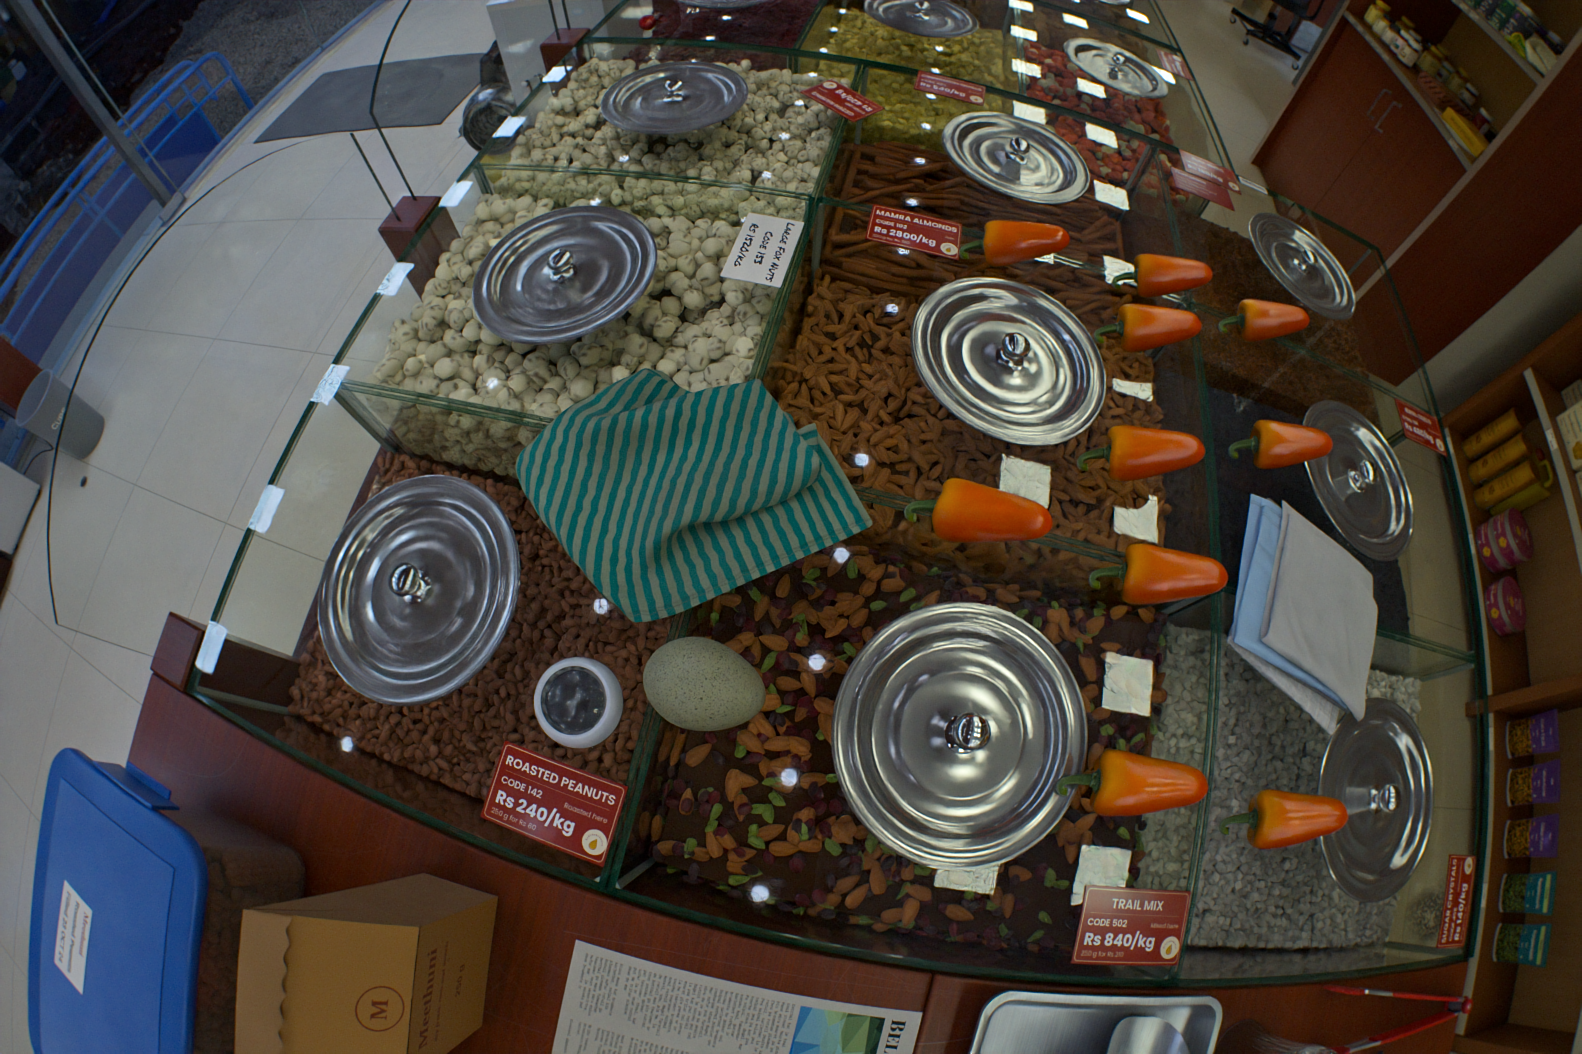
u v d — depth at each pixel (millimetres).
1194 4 2975
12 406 1227
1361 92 1361
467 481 474
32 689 1194
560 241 586
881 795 399
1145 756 372
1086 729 409
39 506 1441
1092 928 358
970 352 536
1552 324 1066
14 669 1210
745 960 356
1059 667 427
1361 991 298
